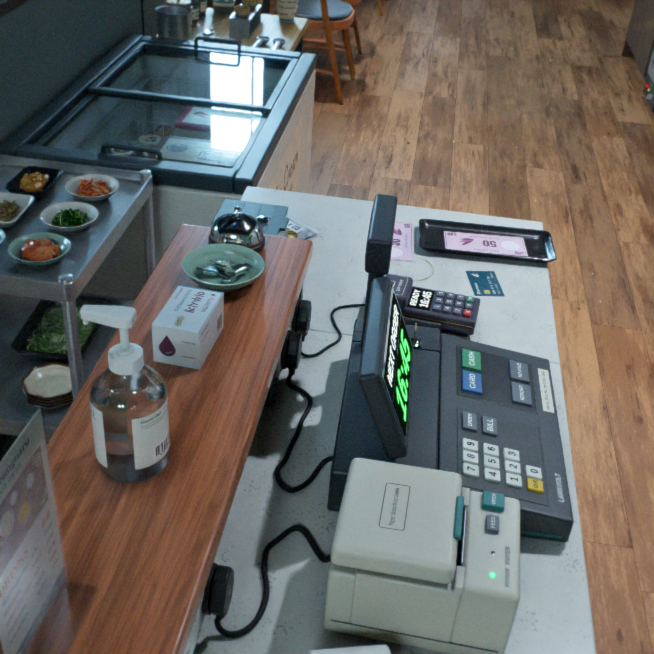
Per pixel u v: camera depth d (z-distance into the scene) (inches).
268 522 43.31
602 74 222.48
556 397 52.98
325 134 178.78
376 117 188.30
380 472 39.00
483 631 36.34
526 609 39.99
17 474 26.36
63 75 97.81
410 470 39.19
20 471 26.53
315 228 68.64
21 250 67.59
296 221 68.81
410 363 46.80
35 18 89.22
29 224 71.93
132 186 78.80
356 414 45.95
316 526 43.30
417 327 52.97
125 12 114.30
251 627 38.01
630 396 113.47
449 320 56.57
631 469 102.07
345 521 36.51
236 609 38.99
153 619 30.83
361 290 61.57
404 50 228.47
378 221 45.90
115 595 31.56
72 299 64.28
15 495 26.44
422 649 37.91
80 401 40.18
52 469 36.52
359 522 36.49
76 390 68.76
